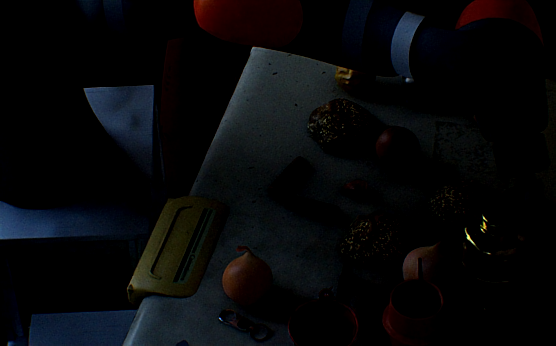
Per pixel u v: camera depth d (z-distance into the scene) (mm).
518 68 2168
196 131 3279
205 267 2524
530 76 2202
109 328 3280
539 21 2939
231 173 2676
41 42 2520
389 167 2645
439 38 2188
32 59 2526
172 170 3378
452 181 2644
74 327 3285
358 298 2467
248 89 2829
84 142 2725
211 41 3171
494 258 2284
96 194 2755
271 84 2834
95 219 2712
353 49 2274
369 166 2675
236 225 2589
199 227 2580
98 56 4287
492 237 2290
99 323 3290
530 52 2190
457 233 2546
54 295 3680
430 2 2975
